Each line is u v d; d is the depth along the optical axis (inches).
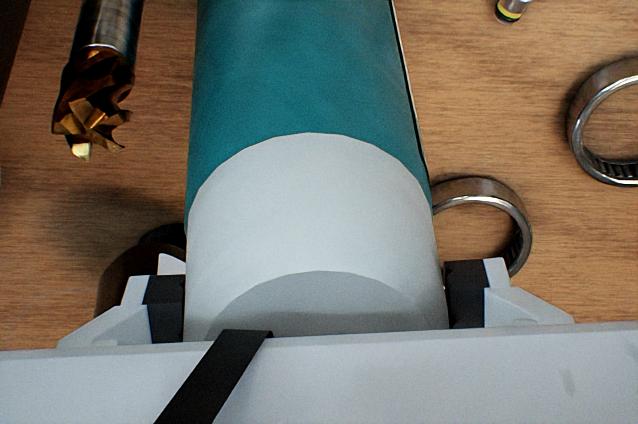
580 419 8.42
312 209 10.40
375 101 12.07
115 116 13.09
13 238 19.68
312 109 11.56
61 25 17.29
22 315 20.75
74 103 12.97
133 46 14.42
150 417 8.74
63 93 13.30
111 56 13.78
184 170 19.01
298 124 11.39
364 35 13.11
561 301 21.23
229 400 8.87
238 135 11.54
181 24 17.39
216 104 12.32
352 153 11.17
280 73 12.13
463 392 8.79
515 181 19.50
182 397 8.40
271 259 10.11
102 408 8.87
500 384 8.85
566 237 20.31
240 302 10.22
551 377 8.89
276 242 10.13
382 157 11.38
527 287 20.97
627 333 9.36
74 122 13.21
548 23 17.71
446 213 19.84
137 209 19.45
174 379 9.15
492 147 19.06
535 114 18.70
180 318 11.03
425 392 8.81
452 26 17.65
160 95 18.12
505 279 10.98
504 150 19.10
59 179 18.99
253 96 11.96
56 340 21.16
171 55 17.70
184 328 10.69
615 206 19.94
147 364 9.36
